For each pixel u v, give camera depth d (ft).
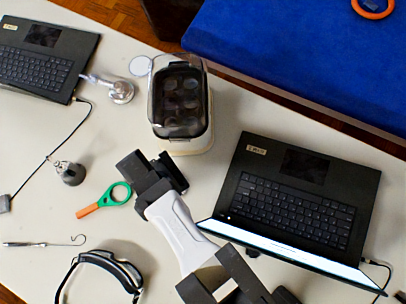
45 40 3.749
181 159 3.248
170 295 2.898
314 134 3.195
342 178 2.998
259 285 1.573
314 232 2.883
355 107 4.188
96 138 3.398
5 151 3.453
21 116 3.555
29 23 3.847
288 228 2.912
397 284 2.751
